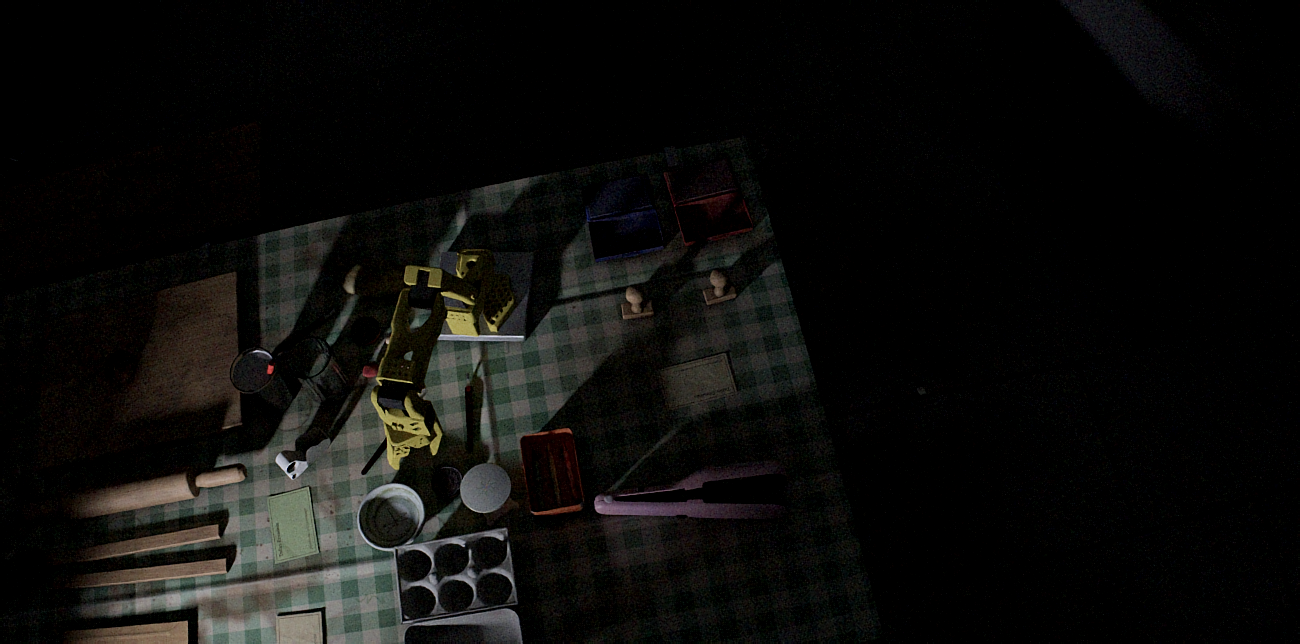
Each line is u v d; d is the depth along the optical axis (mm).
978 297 2361
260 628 1395
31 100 2645
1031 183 2493
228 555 1449
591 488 1460
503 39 2833
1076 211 2448
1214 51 1766
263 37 2926
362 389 1558
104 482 1470
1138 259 2374
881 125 2604
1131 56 1870
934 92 2642
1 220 2125
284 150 2716
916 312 2355
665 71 2330
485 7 2794
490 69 2785
